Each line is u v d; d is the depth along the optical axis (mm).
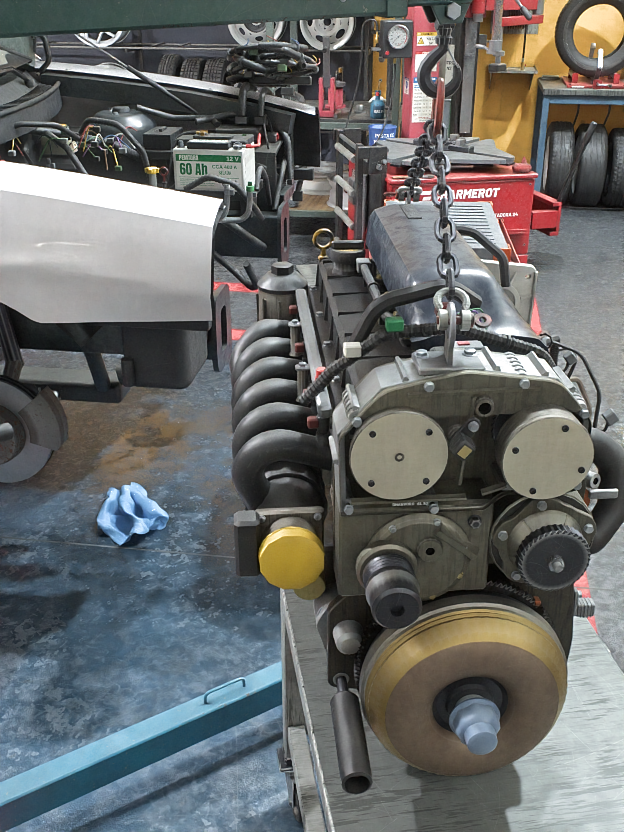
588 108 7082
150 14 1125
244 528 1242
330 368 1233
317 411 1278
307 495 1322
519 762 1445
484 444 1235
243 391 1498
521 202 5066
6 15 1079
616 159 6640
